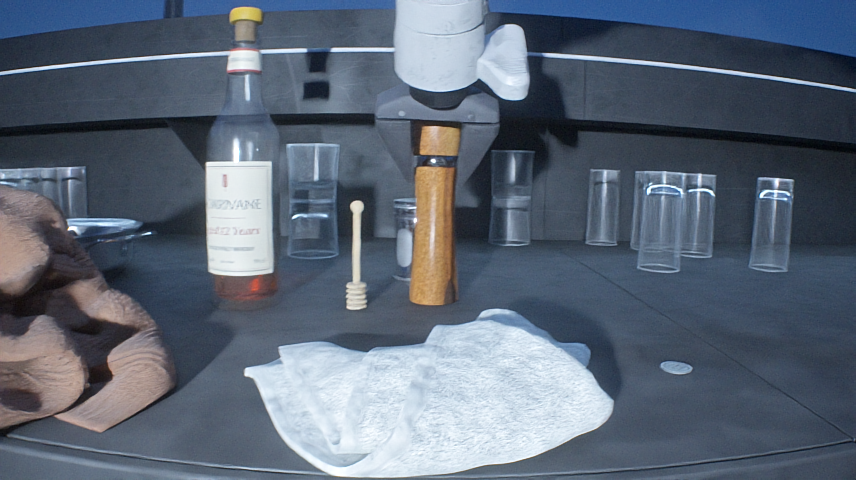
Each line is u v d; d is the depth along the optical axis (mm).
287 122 1070
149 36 933
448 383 265
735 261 869
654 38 953
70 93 800
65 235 380
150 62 798
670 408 315
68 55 932
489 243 1043
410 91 462
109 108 806
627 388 350
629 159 1093
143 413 290
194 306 534
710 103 824
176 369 363
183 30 934
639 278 723
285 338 447
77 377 281
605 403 272
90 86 799
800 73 965
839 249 1037
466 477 247
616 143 1088
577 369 277
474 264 816
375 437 247
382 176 1089
